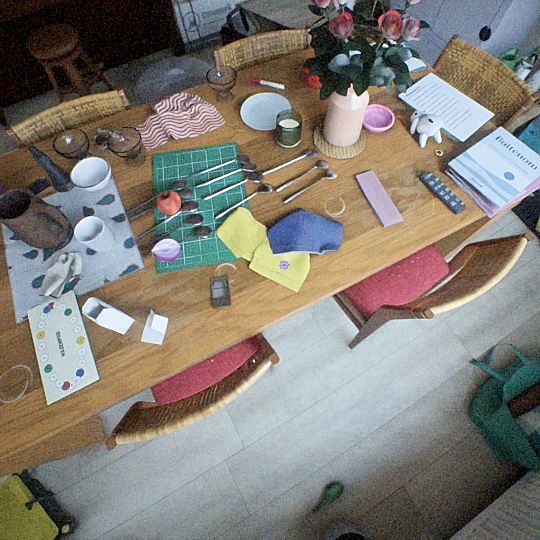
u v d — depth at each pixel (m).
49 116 1.116
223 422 1.396
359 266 0.876
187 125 1.081
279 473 1.314
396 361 1.494
